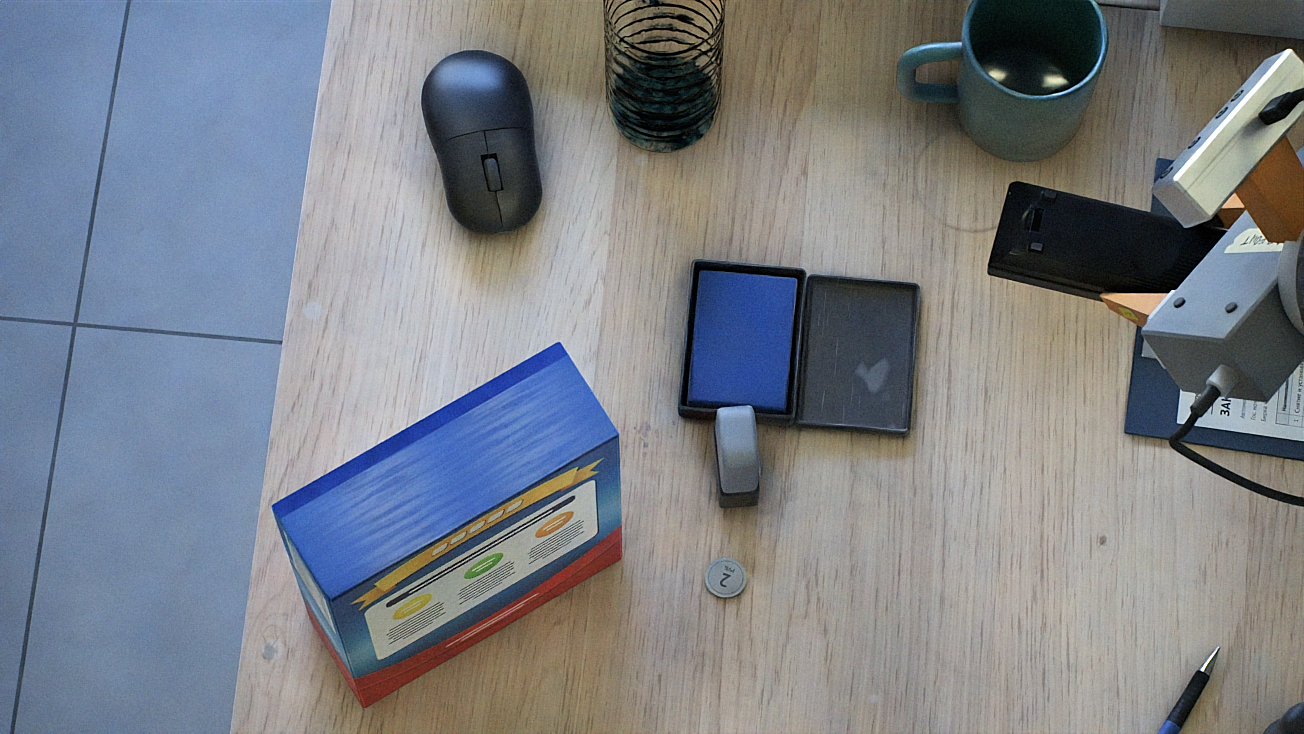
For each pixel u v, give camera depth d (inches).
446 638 71.00
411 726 72.10
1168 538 73.62
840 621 72.95
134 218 108.57
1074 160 76.65
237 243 108.29
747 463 71.36
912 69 74.36
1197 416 59.71
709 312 74.75
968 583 73.25
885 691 72.43
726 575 73.21
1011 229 65.22
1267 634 72.90
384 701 72.28
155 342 107.13
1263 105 58.90
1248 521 73.76
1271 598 73.17
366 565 64.64
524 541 68.07
